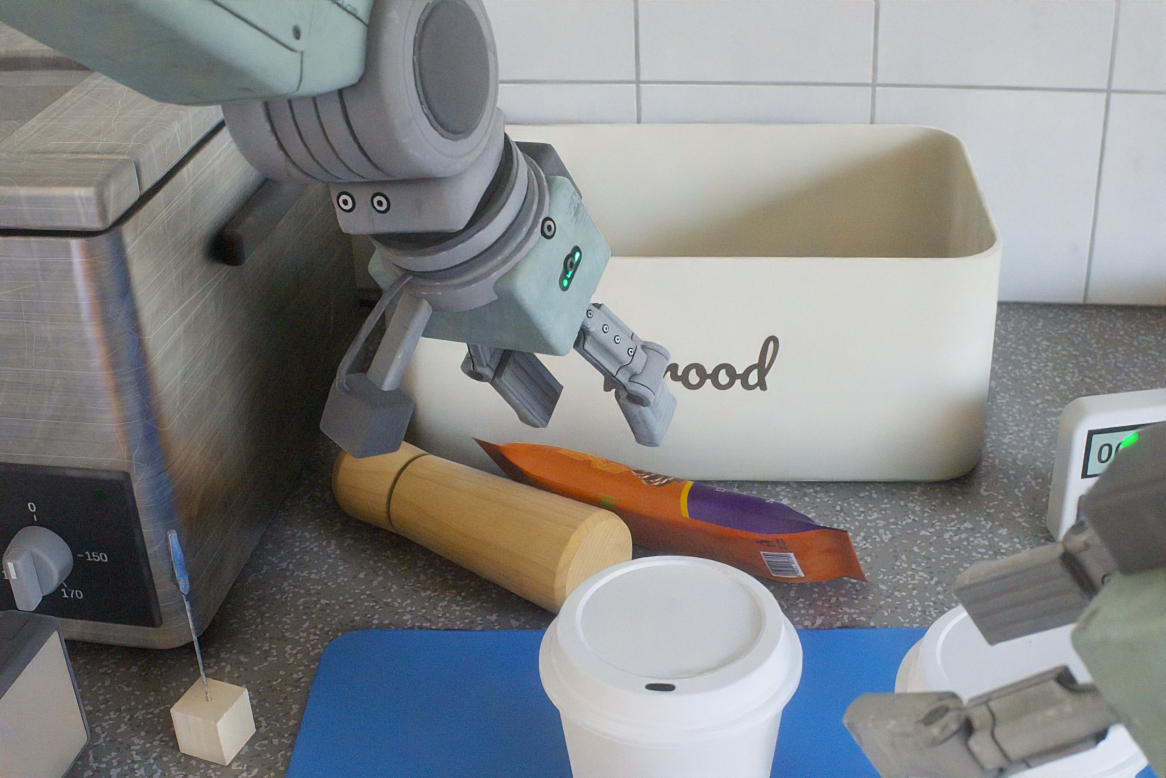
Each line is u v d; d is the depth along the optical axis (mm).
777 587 763
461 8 501
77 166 616
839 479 839
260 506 785
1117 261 999
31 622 635
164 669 721
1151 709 329
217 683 673
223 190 717
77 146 637
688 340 803
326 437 903
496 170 547
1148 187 972
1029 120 960
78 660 728
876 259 774
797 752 655
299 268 825
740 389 815
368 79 475
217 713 655
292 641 738
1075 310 1012
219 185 712
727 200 973
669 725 500
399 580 779
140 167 629
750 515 717
